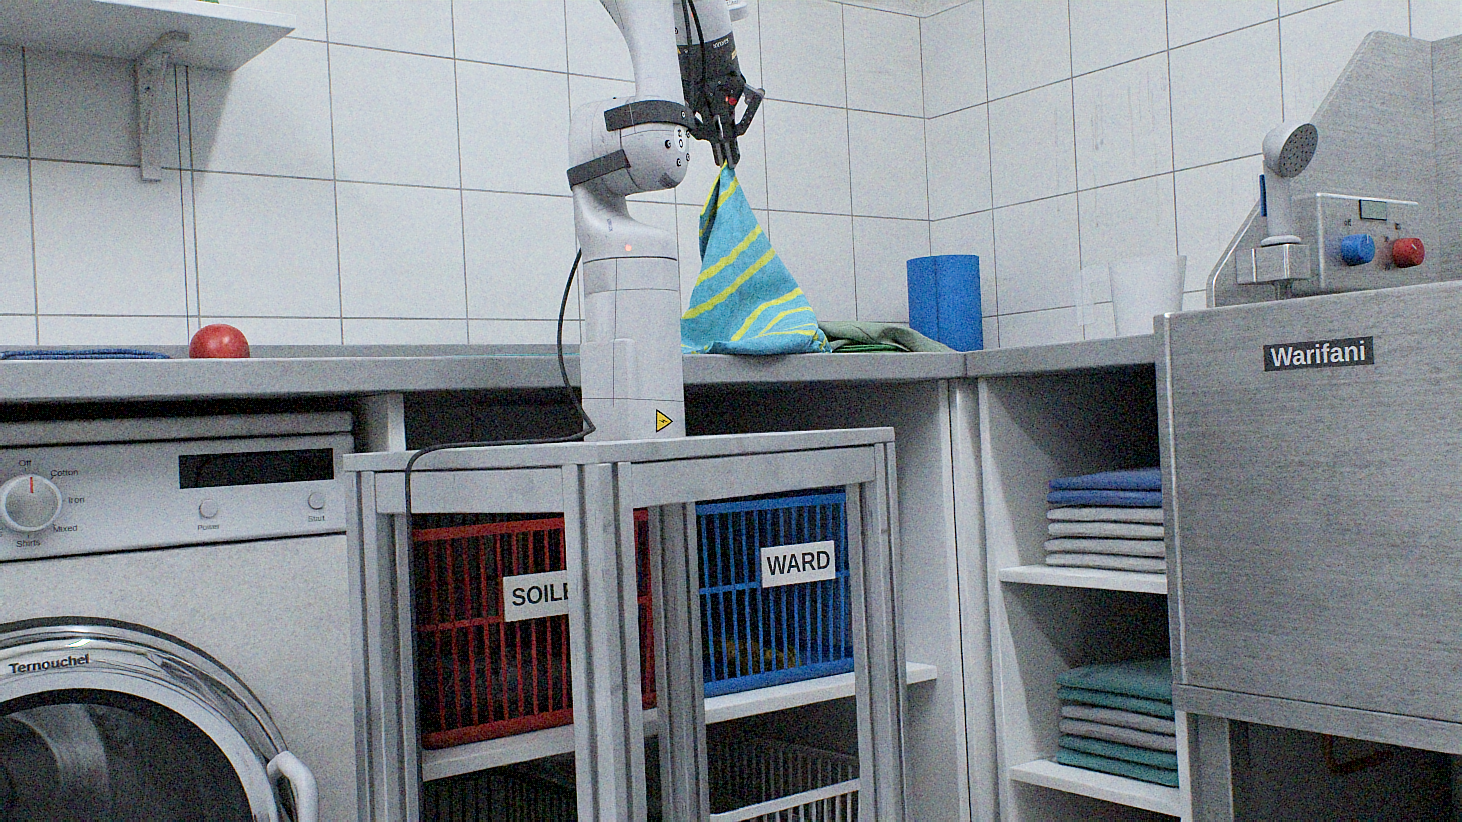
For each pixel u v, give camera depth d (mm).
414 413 2162
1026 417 1954
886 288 2746
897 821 1464
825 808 1880
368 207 2131
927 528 1955
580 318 2340
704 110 1809
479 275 2234
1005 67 2669
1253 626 1557
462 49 2232
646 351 1356
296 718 1436
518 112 2286
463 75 2231
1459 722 1389
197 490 1383
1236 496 1568
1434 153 2007
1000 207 2689
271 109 2050
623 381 1348
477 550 2090
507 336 2259
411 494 1250
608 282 1358
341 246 2104
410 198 2171
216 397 1361
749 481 1286
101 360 1275
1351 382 1459
